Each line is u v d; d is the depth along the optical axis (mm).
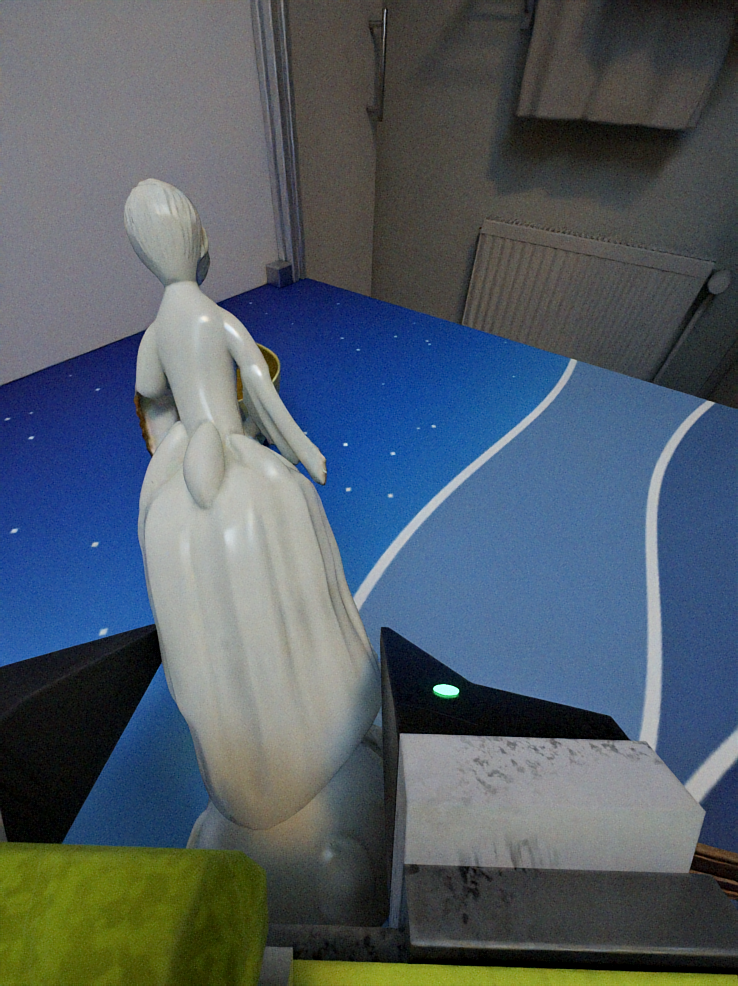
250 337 110
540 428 373
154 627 115
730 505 312
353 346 475
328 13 765
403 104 1289
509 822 50
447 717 67
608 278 1163
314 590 103
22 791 69
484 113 1183
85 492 304
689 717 207
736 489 324
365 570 263
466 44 1120
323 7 752
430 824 51
